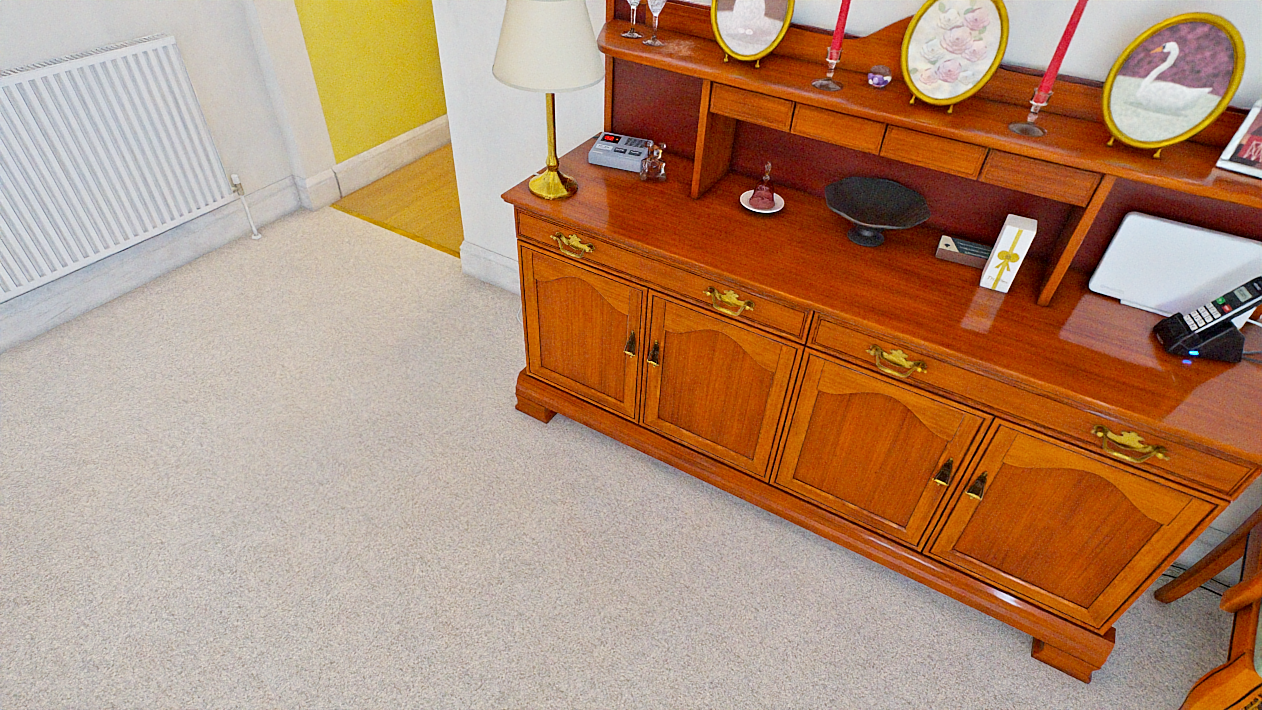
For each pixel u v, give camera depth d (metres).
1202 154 1.321
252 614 1.688
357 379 2.310
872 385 1.527
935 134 1.390
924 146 1.432
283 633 1.656
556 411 2.136
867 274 1.549
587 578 1.797
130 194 2.421
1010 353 1.362
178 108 2.461
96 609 1.683
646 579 1.803
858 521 1.779
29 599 1.696
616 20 1.807
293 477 1.997
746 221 1.701
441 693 1.567
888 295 1.492
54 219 2.256
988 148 1.376
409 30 3.224
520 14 1.451
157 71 2.355
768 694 1.599
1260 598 1.361
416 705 1.546
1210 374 1.342
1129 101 1.291
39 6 2.113
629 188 1.801
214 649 1.622
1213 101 1.227
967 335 1.399
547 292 1.905
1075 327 1.435
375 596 1.735
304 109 2.893
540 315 1.974
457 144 2.444
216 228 2.809
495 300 2.671
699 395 1.828
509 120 2.266
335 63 2.951
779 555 1.876
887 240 1.663
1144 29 1.356
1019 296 1.511
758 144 1.820
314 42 2.835
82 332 2.423
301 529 1.870
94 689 1.548
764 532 1.929
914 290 1.510
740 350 1.670
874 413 1.574
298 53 2.784
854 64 1.589
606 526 1.919
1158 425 1.241
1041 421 1.374
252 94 2.761
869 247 1.636
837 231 1.685
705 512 1.970
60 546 1.805
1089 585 1.541
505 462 2.073
